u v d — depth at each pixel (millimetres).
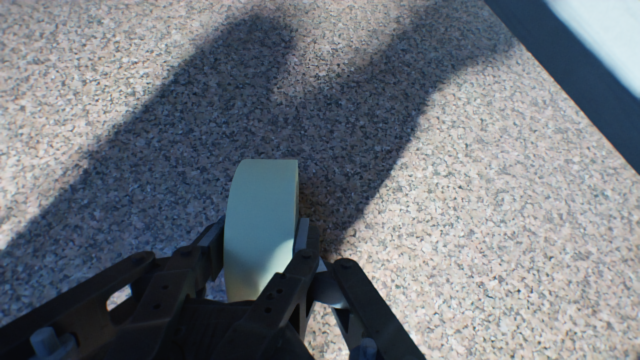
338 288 112
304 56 328
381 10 364
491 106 321
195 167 270
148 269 113
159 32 326
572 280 256
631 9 518
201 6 345
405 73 329
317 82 316
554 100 330
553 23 642
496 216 274
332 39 340
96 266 233
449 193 279
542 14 656
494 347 232
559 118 321
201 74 309
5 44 305
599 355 236
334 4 362
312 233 150
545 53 681
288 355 75
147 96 294
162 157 271
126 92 294
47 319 83
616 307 251
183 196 259
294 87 311
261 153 280
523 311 244
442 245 260
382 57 336
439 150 295
